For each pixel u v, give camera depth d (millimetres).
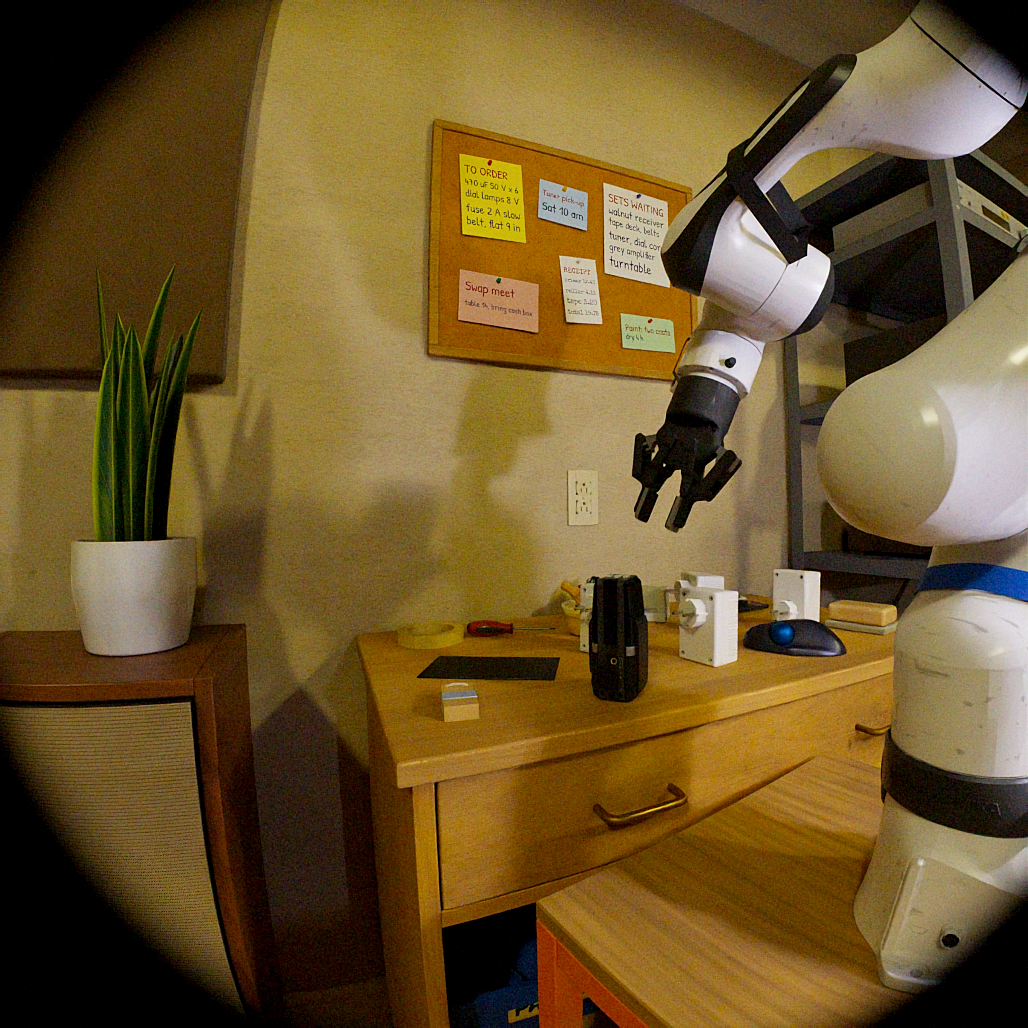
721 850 448
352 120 934
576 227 1102
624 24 1201
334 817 884
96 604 555
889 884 314
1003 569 318
